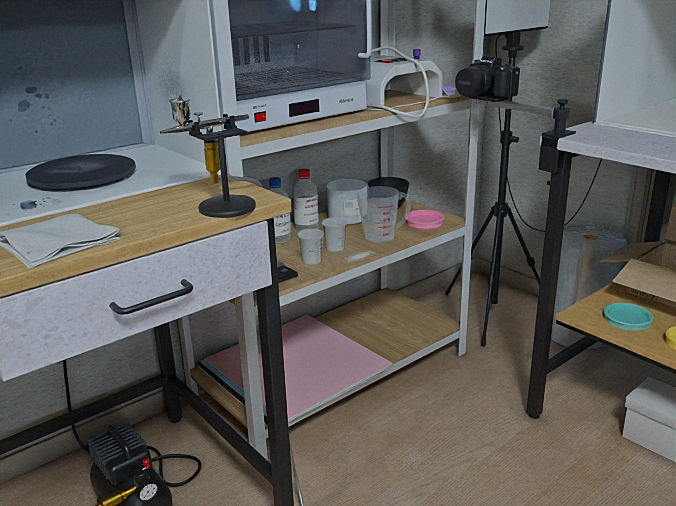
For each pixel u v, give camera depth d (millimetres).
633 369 1890
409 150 2101
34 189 1138
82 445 1613
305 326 1945
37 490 1510
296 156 1820
